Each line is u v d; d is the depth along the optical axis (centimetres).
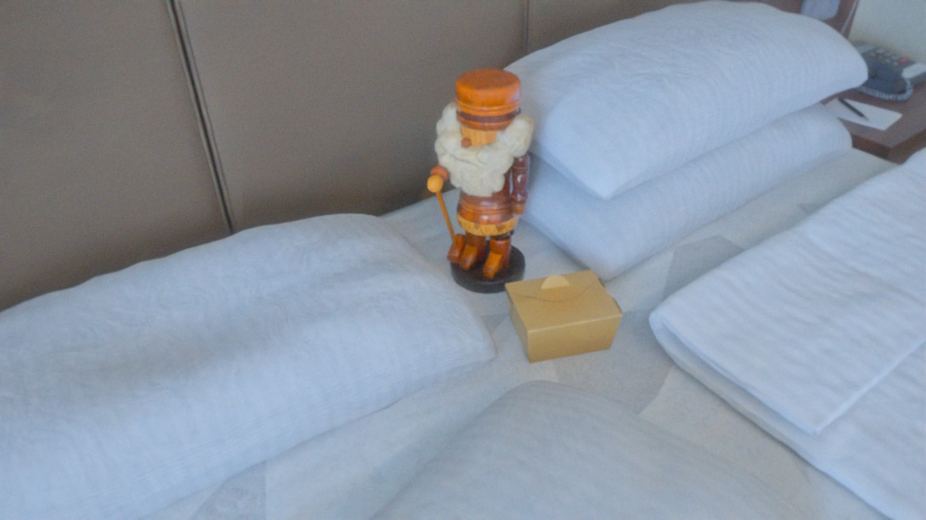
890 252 100.4
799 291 93.2
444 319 85.5
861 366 82.1
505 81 89.2
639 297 102.5
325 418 78.6
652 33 113.8
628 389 87.1
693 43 109.7
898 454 74.9
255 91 100.8
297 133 108.4
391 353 80.7
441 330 84.4
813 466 77.1
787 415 77.4
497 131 90.8
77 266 97.4
